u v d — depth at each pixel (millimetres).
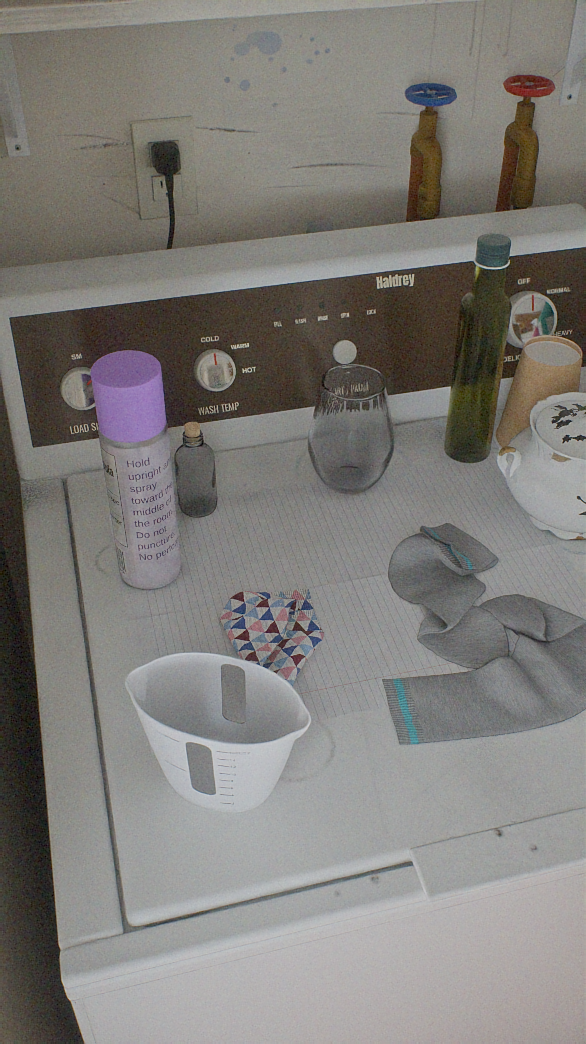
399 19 1120
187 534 991
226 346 1071
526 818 754
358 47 1129
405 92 1133
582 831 744
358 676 856
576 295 1145
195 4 798
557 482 933
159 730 704
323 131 1181
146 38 1068
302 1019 811
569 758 795
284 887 718
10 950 904
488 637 884
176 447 1090
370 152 1212
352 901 711
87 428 1060
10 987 871
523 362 1033
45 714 834
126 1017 731
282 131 1169
